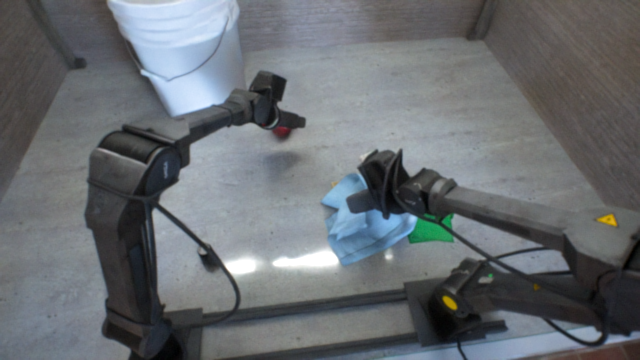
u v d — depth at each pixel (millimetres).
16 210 849
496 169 930
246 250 786
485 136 1004
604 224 344
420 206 507
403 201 535
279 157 954
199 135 506
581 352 1407
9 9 950
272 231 815
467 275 566
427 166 936
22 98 970
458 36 1321
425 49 1273
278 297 722
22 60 983
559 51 954
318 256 777
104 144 416
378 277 748
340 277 748
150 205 407
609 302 330
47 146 978
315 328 685
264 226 823
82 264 764
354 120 1043
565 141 966
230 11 837
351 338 673
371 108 1076
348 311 705
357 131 1015
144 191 405
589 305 345
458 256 778
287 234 811
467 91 1127
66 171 923
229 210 850
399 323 690
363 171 575
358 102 1093
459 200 460
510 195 878
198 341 645
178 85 903
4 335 673
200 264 765
